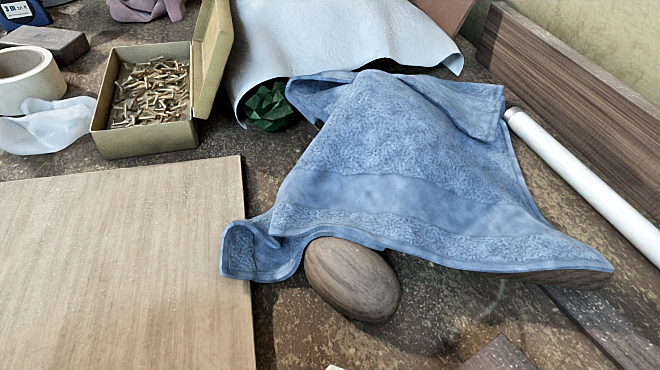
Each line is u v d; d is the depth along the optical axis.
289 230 0.363
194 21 0.749
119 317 0.335
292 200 0.377
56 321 0.332
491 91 0.575
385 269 0.337
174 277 0.363
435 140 0.385
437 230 0.363
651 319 0.357
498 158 0.494
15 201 0.421
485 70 0.648
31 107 0.542
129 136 0.467
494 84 0.619
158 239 0.391
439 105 0.501
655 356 0.327
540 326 0.350
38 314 0.336
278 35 0.533
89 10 0.773
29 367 0.307
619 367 0.324
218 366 0.310
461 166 0.390
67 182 0.441
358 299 0.327
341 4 0.548
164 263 0.372
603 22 0.504
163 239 0.391
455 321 0.352
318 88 0.556
